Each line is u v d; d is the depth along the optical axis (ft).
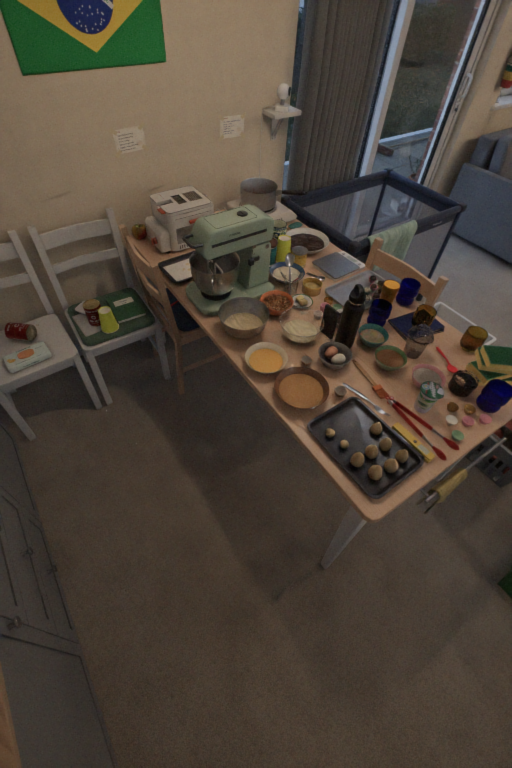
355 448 3.943
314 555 5.597
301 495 6.188
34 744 2.628
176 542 5.649
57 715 3.158
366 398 4.336
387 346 4.716
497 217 10.338
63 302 6.646
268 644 4.878
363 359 4.786
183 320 6.499
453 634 5.017
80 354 7.974
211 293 4.891
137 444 6.693
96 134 5.583
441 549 5.713
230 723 4.380
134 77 5.386
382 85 8.235
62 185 5.771
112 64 5.148
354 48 6.665
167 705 4.463
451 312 8.028
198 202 5.912
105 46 4.986
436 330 5.121
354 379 4.564
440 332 5.163
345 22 6.292
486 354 4.388
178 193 6.089
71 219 6.160
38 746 2.665
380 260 5.982
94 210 6.266
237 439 6.828
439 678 4.713
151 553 5.538
